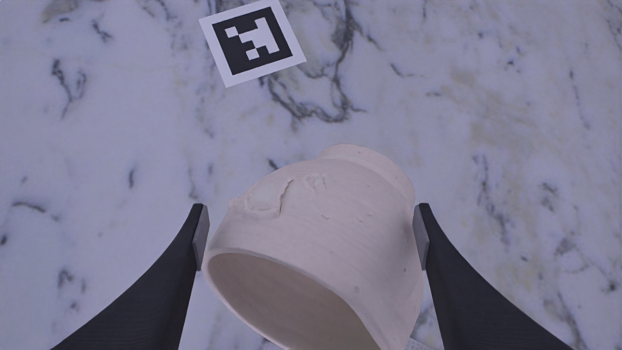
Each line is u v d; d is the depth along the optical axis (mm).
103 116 293
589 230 286
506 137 302
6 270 262
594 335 267
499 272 275
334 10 325
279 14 322
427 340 261
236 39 314
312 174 173
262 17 320
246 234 161
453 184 290
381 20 325
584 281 276
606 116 310
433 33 324
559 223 286
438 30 325
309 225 158
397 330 168
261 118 298
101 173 281
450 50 320
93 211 274
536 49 324
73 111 293
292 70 309
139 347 119
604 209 290
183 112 296
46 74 300
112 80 301
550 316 269
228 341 256
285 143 293
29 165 281
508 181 293
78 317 256
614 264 280
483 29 327
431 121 303
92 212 274
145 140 289
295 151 292
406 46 319
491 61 319
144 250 269
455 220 283
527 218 286
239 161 288
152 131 291
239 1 324
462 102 308
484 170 294
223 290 201
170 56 308
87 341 120
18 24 310
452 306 132
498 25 328
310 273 150
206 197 280
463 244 279
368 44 318
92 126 290
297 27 320
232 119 296
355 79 310
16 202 273
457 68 316
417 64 315
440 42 322
